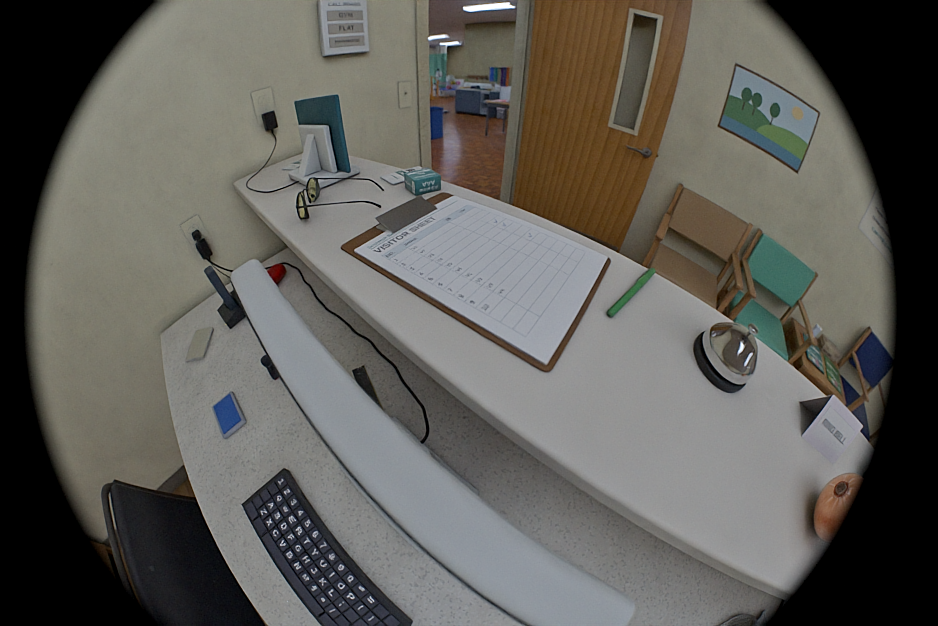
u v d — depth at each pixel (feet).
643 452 0.598
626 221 5.493
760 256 3.628
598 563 1.066
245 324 2.193
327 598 0.876
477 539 0.365
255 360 1.938
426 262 1.084
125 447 1.809
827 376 2.414
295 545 1.051
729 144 3.261
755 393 0.674
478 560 0.340
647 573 0.963
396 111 3.210
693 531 0.425
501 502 1.362
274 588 0.876
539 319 0.892
